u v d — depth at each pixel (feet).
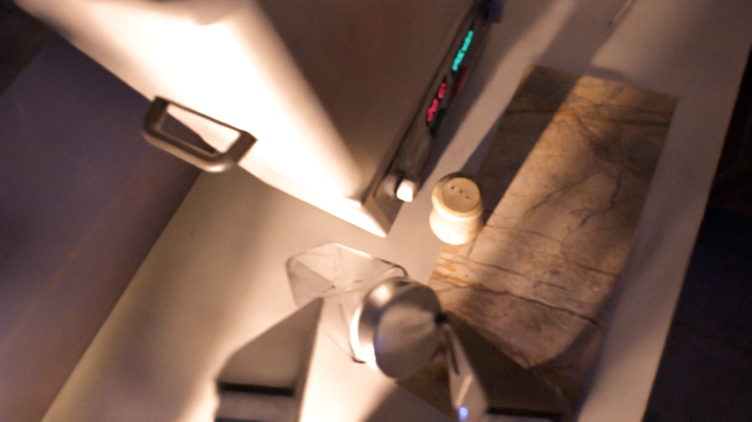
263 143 0.584
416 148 0.949
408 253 1.096
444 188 0.861
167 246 1.335
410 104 0.766
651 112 1.049
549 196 1.038
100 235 1.139
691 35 1.113
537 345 0.914
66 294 1.113
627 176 1.003
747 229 3.223
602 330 0.890
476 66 1.272
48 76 0.857
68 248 1.063
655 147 1.011
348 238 1.163
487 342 0.430
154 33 0.331
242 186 1.345
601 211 0.988
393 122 0.713
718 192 2.655
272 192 1.301
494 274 1.000
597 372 0.873
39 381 1.145
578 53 1.189
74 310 1.159
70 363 1.223
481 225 1.019
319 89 0.425
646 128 1.036
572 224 0.995
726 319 3.036
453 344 0.451
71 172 0.988
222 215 1.321
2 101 0.800
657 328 0.874
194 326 1.191
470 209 0.827
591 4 1.243
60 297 1.100
